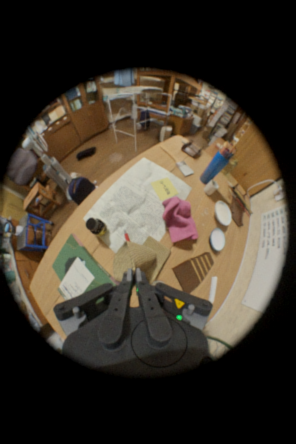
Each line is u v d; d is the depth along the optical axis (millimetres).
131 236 239
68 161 1341
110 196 268
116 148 1388
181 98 1494
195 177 303
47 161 519
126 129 1642
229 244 238
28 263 526
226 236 245
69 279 182
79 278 186
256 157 167
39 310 315
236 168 304
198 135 1767
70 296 169
